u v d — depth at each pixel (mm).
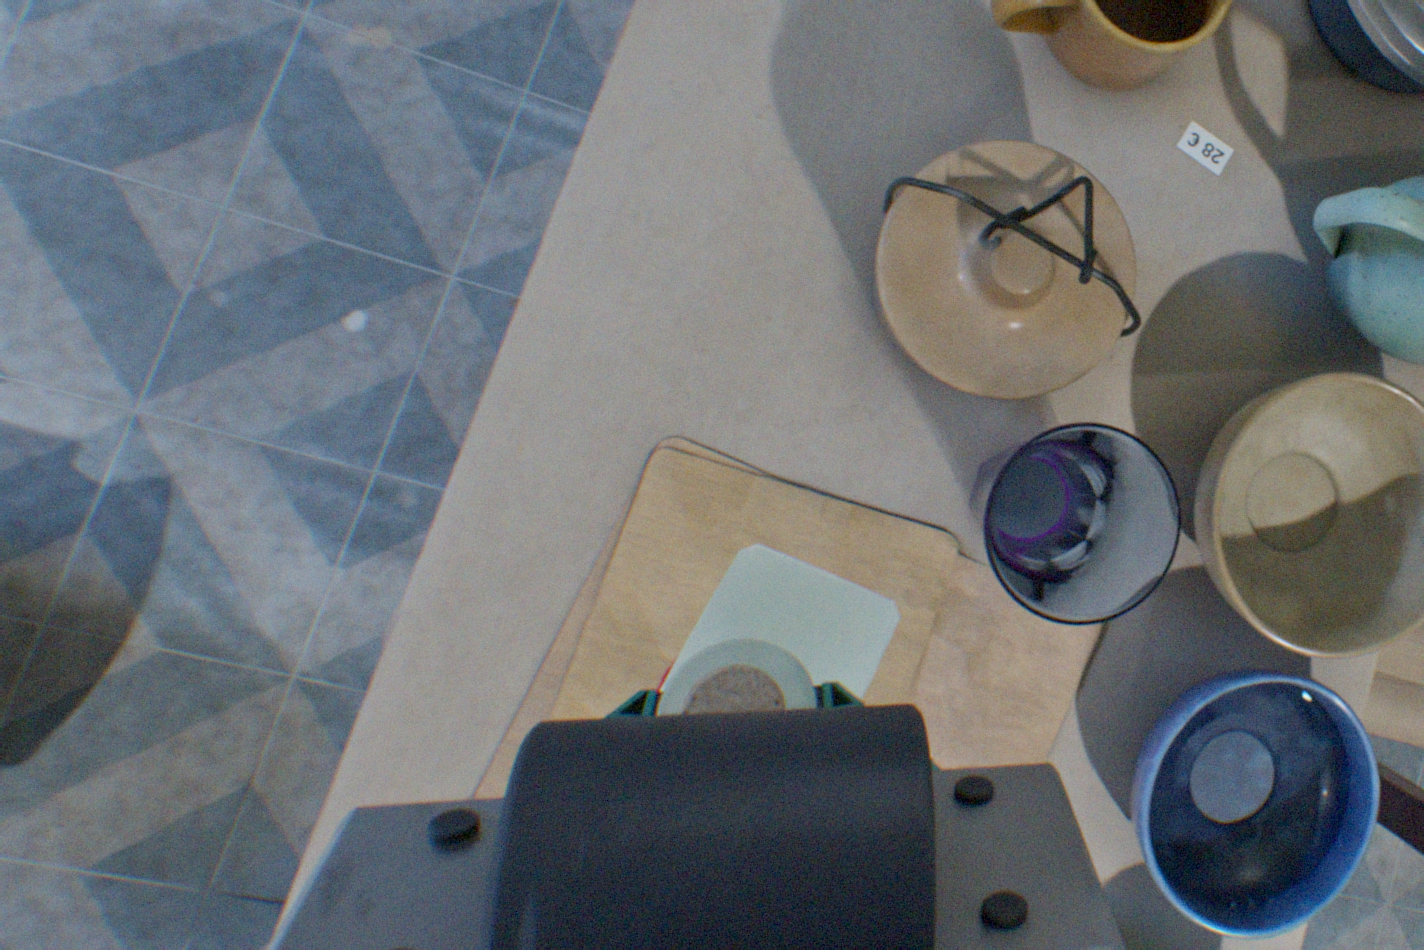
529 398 604
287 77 1311
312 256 1311
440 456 1340
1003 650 672
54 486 1231
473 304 1357
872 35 666
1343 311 709
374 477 1319
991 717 668
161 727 1249
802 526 640
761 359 640
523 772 151
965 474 671
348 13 1332
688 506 622
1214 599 713
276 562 1288
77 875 1222
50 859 1216
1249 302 729
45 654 1222
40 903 1212
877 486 656
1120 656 694
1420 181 677
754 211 642
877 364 659
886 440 658
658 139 629
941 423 668
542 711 598
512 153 1377
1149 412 706
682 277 630
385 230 1334
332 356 1312
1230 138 730
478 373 1356
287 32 1313
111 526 1244
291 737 1285
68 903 1219
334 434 1310
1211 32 632
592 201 618
